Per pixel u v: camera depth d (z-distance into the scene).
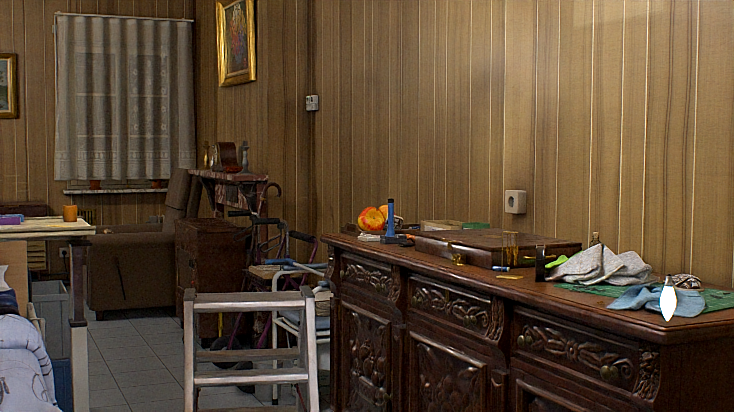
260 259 4.900
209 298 2.886
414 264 2.787
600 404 2.030
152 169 7.655
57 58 7.279
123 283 6.163
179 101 7.932
